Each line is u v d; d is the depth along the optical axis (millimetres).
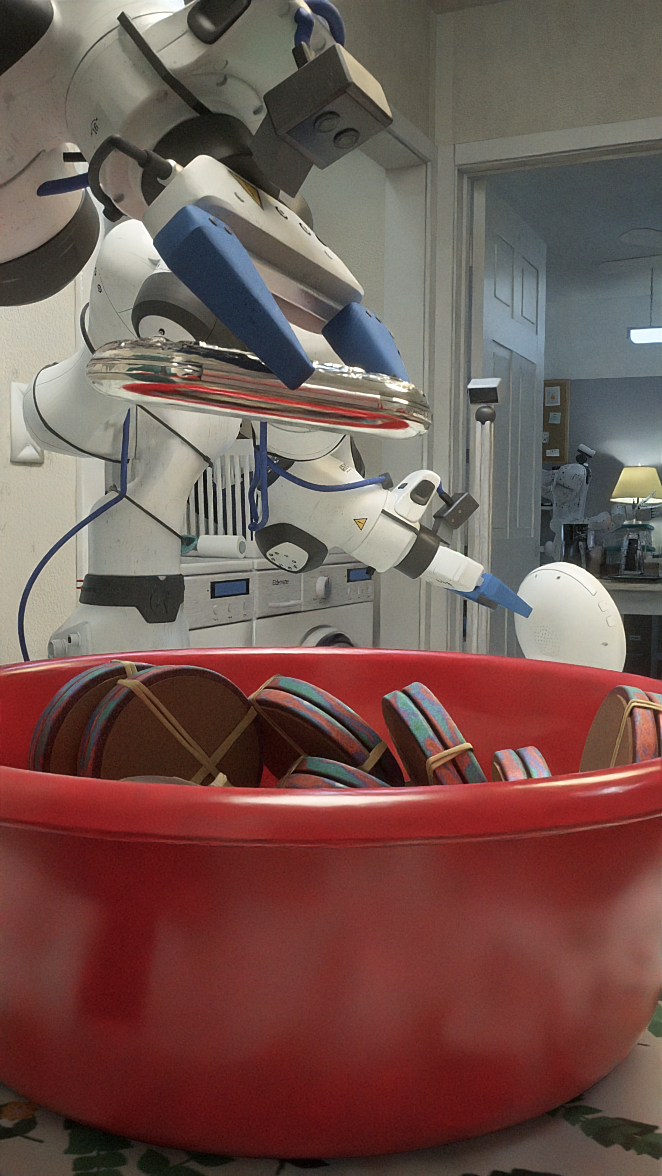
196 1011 362
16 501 1660
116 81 523
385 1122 371
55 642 1363
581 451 6480
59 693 594
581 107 3008
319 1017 360
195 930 356
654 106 2930
